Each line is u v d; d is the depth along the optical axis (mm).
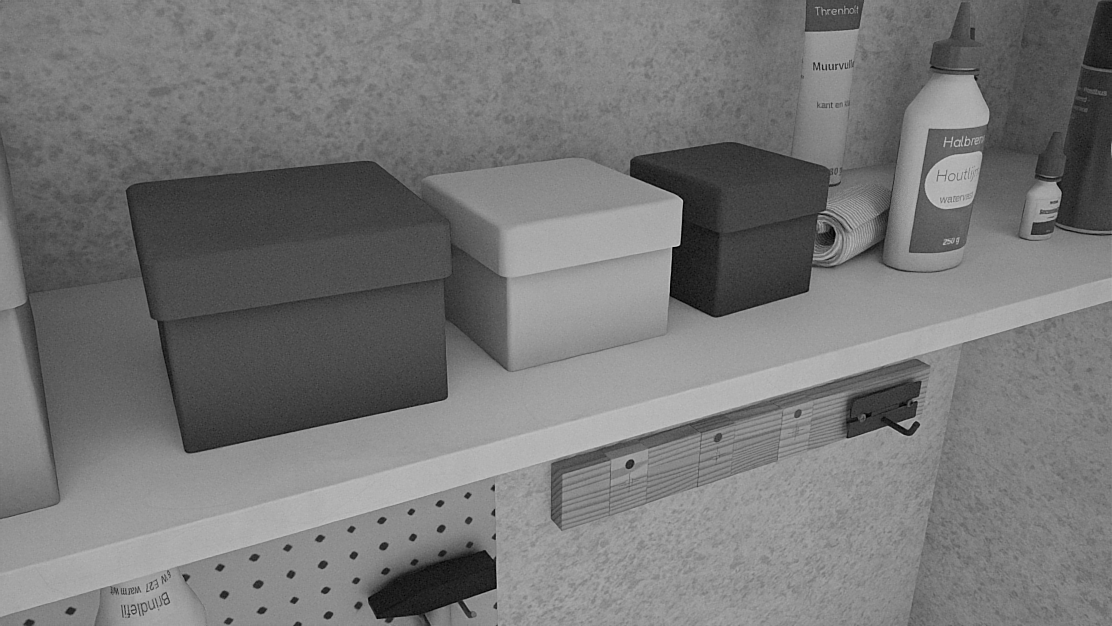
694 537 959
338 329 415
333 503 387
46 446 361
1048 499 1005
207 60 580
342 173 496
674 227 496
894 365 1018
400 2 625
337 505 389
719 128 791
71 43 542
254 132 609
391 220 420
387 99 644
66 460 400
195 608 510
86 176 570
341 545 738
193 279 375
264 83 601
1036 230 682
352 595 761
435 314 434
